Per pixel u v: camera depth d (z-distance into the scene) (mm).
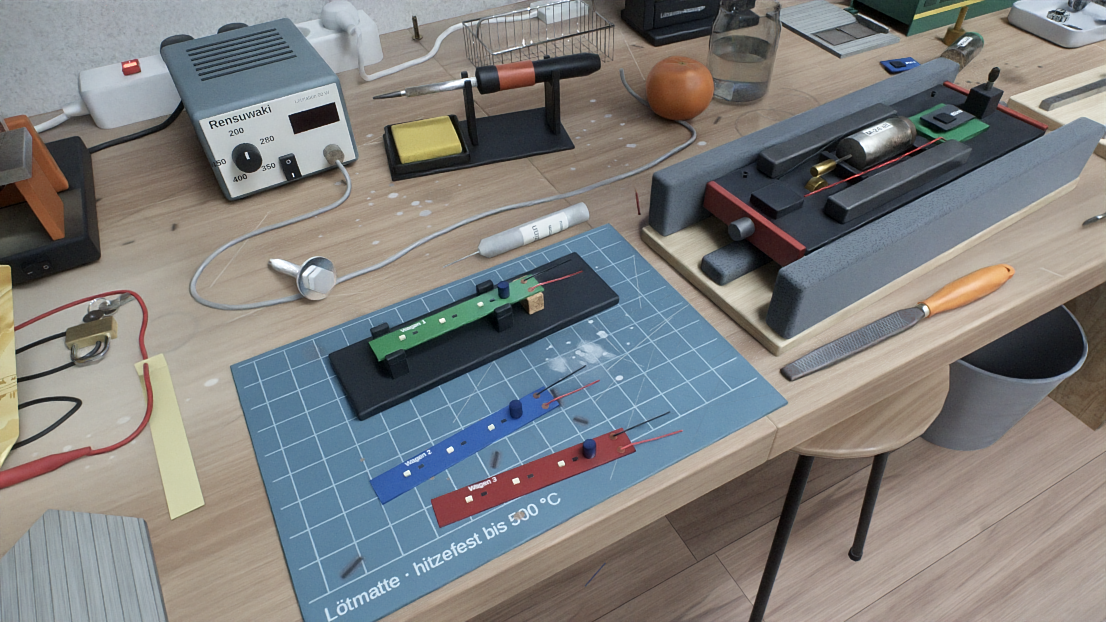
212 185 624
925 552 1190
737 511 1254
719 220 549
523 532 376
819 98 703
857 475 1299
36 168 523
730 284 497
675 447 412
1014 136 543
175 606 356
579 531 381
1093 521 1222
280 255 552
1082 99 664
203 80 577
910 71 609
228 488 404
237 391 452
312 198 605
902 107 579
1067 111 650
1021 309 501
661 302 498
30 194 497
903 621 1111
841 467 1312
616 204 587
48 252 523
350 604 351
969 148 508
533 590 1163
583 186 607
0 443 406
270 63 597
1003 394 1171
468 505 387
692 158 522
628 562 1192
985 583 1150
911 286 507
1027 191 527
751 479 1299
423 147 623
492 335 469
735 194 500
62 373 470
